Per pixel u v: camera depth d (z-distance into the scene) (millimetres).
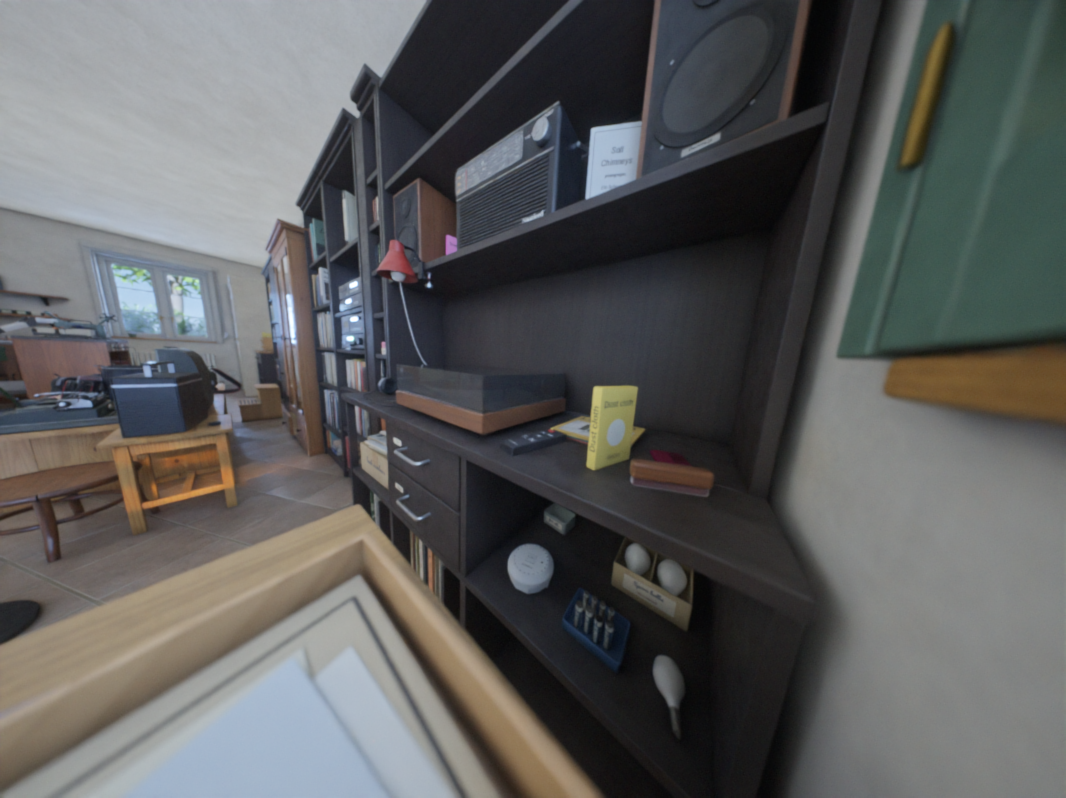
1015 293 83
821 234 276
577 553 606
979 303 93
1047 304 74
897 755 132
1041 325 75
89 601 818
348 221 1256
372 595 185
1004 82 97
